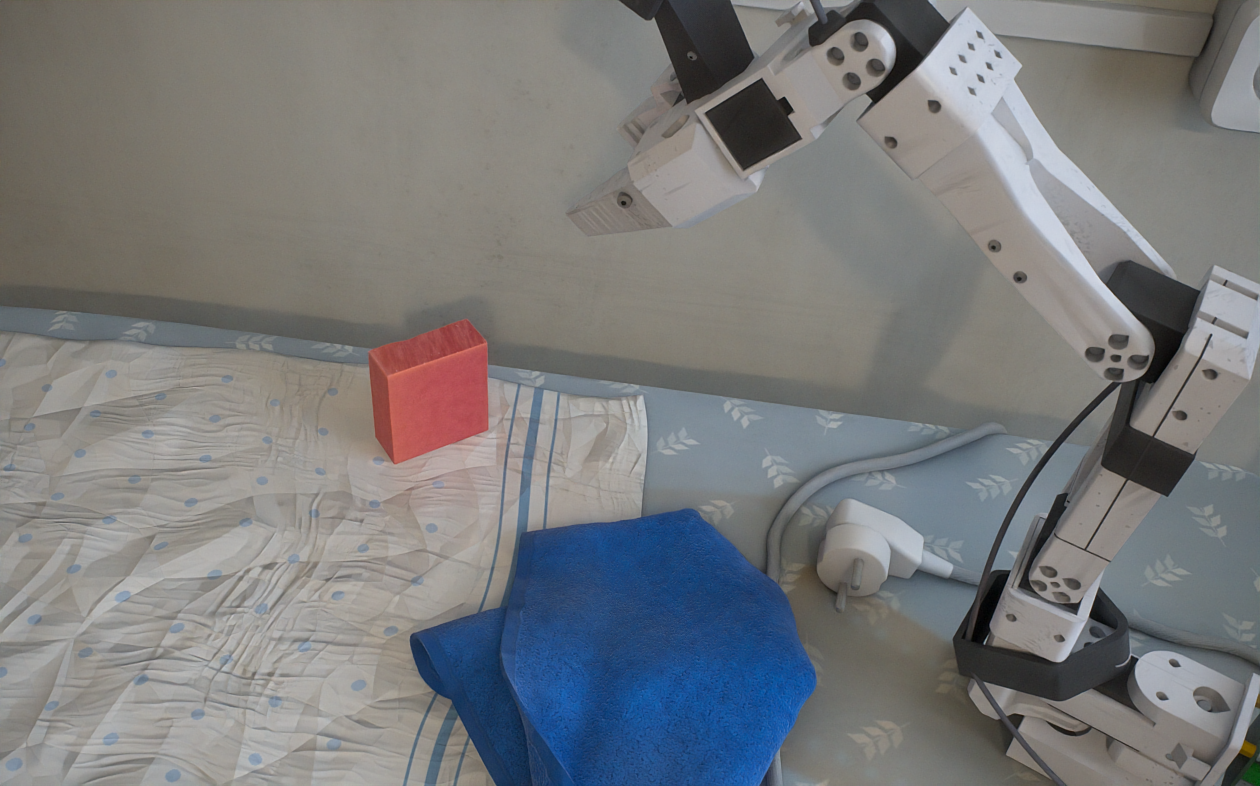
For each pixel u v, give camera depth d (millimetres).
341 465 691
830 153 779
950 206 421
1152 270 438
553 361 933
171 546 638
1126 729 535
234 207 876
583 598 612
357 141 823
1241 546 685
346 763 558
